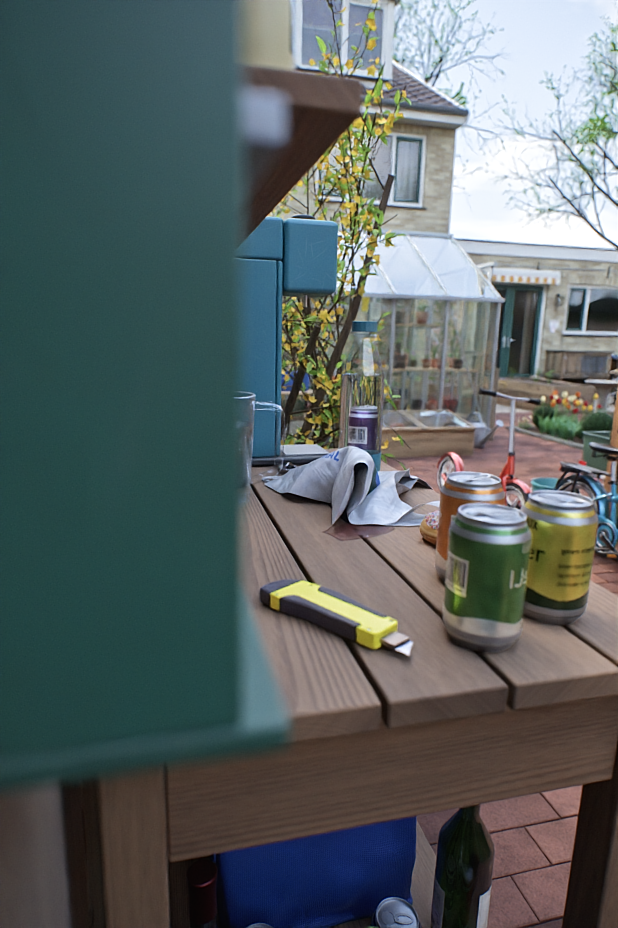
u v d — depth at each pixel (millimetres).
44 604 124
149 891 423
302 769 443
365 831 829
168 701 136
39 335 113
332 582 613
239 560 133
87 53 105
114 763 136
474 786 487
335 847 816
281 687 428
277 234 1062
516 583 464
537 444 6389
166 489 125
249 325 1086
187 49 109
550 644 497
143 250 114
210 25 109
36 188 108
